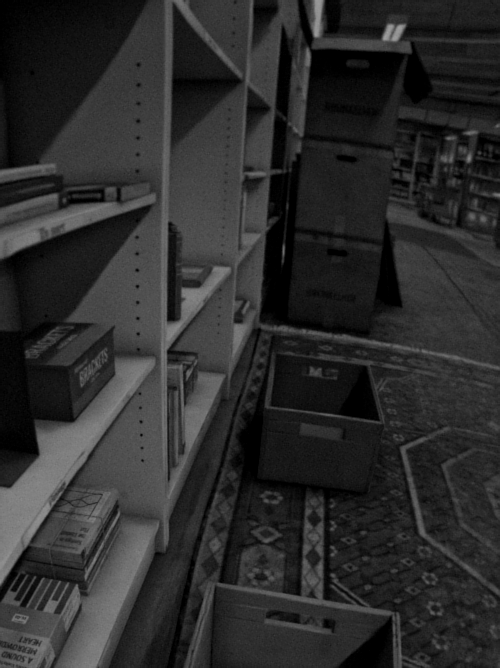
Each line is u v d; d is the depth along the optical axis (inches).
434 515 54.31
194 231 56.18
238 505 53.79
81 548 36.53
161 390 37.65
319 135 71.96
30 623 33.40
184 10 23.88
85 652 35.22
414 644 41.63
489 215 333.07
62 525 38.23
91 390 29.92
